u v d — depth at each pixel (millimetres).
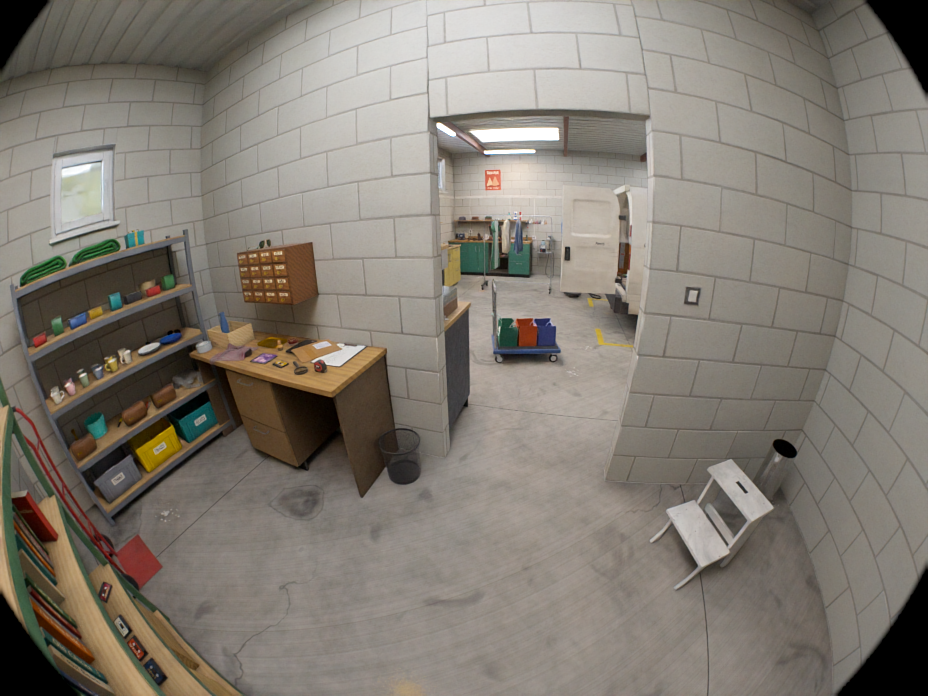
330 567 1306
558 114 1334
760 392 1330
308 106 1599
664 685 546
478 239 8106
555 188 7583
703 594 915
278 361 1797
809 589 550
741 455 1475
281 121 1686
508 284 7328
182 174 1894
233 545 1303
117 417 1471
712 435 1513
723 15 692
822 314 1043
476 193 8249
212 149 1946
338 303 2006
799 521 987
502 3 1091
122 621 323
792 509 1107
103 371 1320
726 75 869
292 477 1917
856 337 817
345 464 2087
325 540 1469
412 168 1569
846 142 615
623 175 6904
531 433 2389
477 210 8403
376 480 1955
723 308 1297
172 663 309
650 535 1372
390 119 1503
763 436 1385
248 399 1827
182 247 2067
